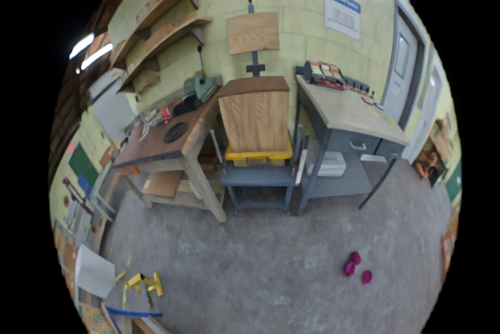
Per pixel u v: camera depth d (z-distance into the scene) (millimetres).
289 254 972
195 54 782
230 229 1160
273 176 858
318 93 616
